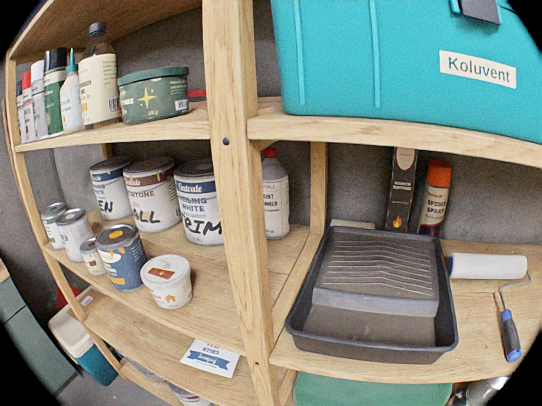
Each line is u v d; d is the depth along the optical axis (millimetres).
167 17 694
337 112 234
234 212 283
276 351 394
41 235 669
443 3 153
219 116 248
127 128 305
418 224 622
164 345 782
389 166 648
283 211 702
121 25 635
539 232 509
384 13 179
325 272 533
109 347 998
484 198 570
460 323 375
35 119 443
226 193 278
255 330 351
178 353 756
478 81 171
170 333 838
